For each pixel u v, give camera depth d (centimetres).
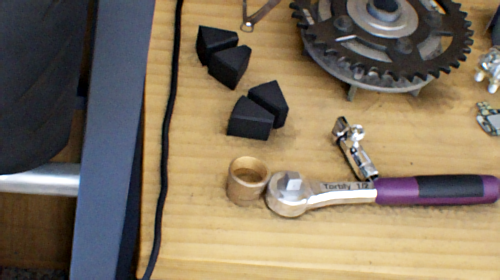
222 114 102.6
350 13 106.4
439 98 111.3
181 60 107.3
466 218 99.0
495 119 109.6
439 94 111.8
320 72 110.4
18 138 68.3
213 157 98.0
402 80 106.0
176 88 103.1
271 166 98.7
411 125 107.2
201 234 90.9
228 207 93.9
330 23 104.6
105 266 86.2
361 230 95.1
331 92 108.4
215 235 91.2
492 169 104.8
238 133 100.1
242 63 104.3
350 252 92.9
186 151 97.9
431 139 106.2
